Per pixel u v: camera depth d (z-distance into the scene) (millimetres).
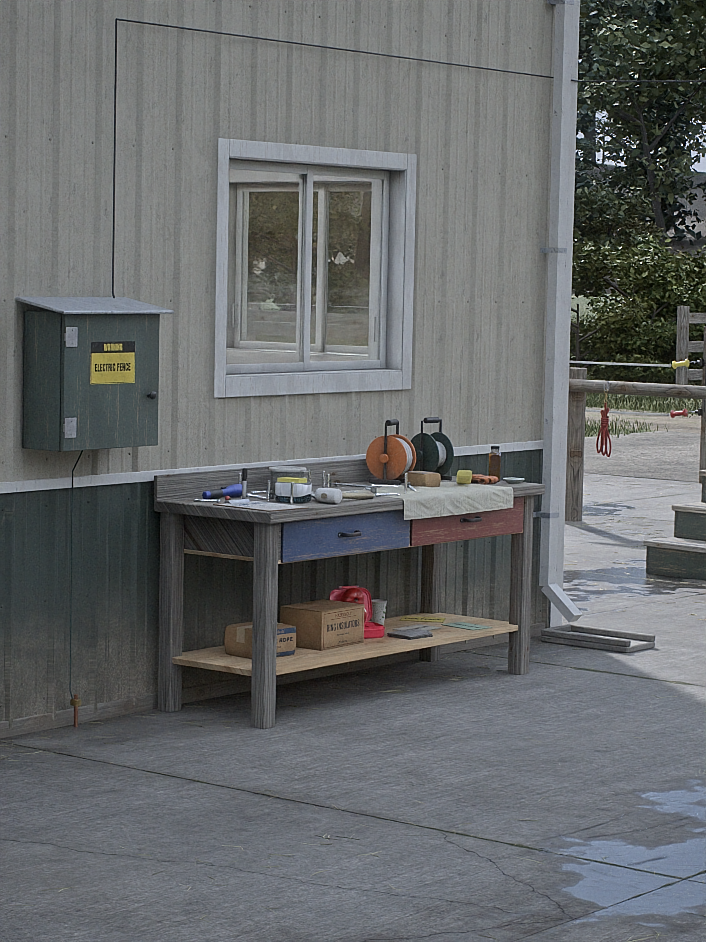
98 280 9371
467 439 11400
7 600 9119
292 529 9451
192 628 9968
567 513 17269
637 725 9662
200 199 9819
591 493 19677
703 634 12133
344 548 9719
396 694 10243
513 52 11478
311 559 9575
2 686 9142
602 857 7475
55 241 9179
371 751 9029
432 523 10178
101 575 9522
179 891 6962
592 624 12393
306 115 10308
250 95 10015
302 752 8983
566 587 13815
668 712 9962
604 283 35765
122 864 7259
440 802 8194
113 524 9554
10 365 9041
